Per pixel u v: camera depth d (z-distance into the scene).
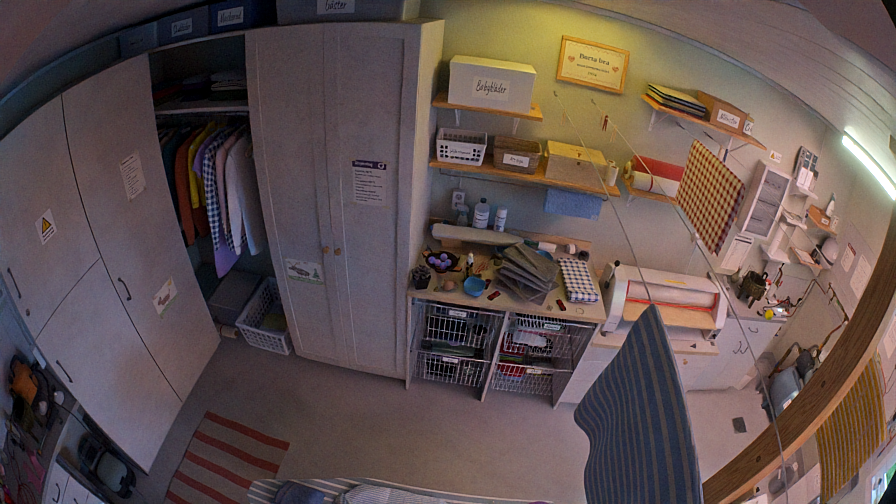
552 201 1.935
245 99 1.621
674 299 1.939
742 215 1.915
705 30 0.823
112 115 1.194
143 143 1.468
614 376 0.599
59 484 0.668
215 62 1.944
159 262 1.749
